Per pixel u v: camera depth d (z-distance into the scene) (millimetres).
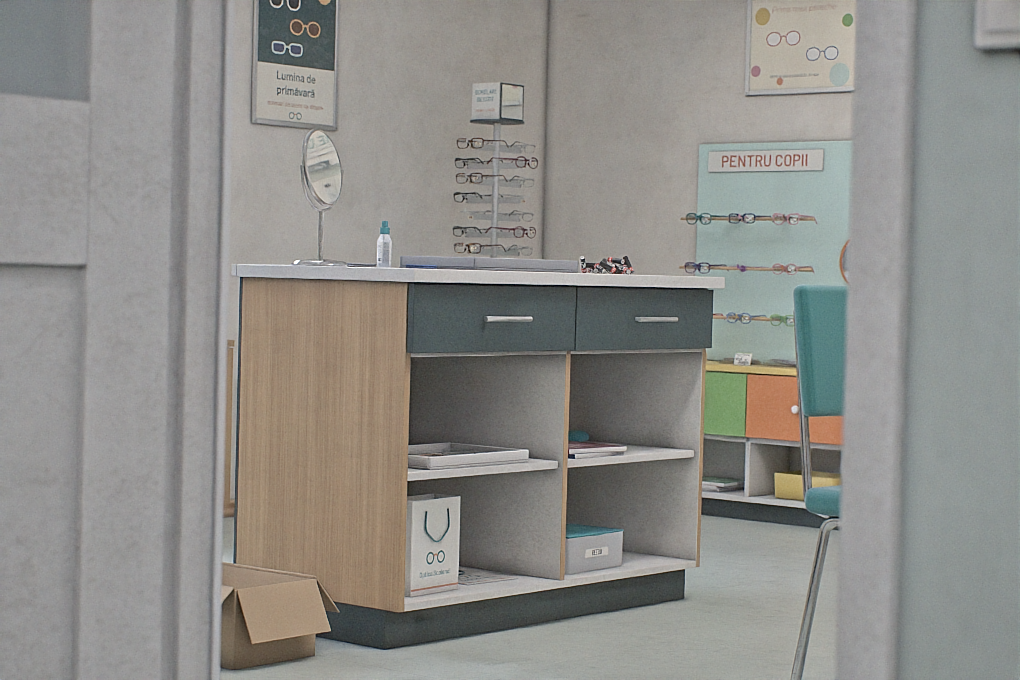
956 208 1676
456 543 4954
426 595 4861
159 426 2278
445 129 7969
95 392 2219
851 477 1726
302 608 4580
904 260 1699
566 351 5136
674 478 5631
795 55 7652
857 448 1721
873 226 1709
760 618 5334
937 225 1687
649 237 8090
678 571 5606
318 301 4877
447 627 4912
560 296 5077
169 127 2271
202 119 2349
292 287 4933
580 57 8304
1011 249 1645
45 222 2169
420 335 4706
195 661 2373
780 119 7702
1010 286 1646
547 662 4649
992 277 1656
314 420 4888
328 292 4856
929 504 1693
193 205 2344
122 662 2257
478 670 4533
